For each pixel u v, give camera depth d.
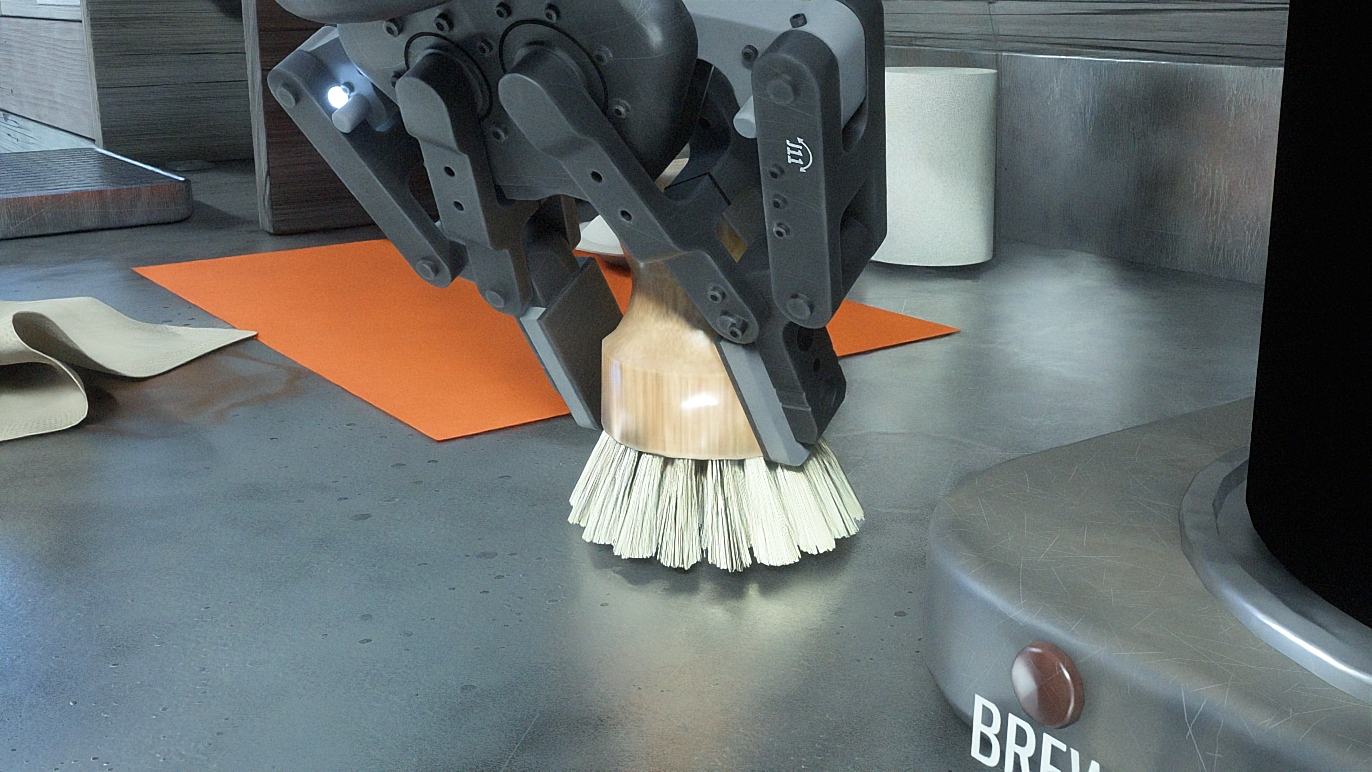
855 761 0.222
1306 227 0.191
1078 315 0.523
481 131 0.263
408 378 0.435
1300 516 0.196
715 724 0.233
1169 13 0.607
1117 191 0.628
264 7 0.657
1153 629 0.192
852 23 0.217
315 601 0.280
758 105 0.219
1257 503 0.213
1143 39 0.620
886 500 0.335
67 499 0.335
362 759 0.222
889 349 0.474
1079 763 0.195
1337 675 0.176
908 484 0.346
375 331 0.495
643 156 0.246
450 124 0.252
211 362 0.457
